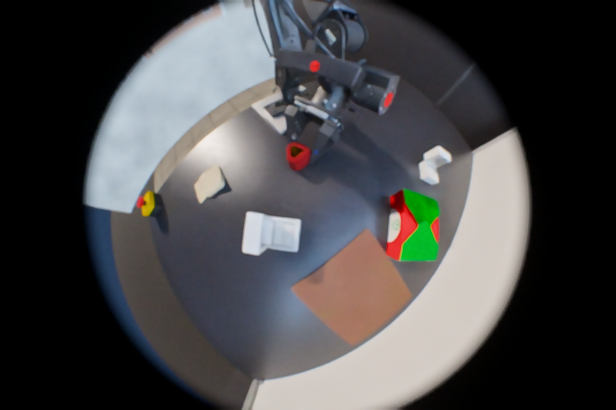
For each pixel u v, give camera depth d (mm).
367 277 218
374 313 199
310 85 337
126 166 649
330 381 109
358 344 182
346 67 70
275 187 258
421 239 180
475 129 262
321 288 216
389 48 336
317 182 259
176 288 203
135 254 900
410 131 299
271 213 247
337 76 82
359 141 282
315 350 182
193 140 1257
